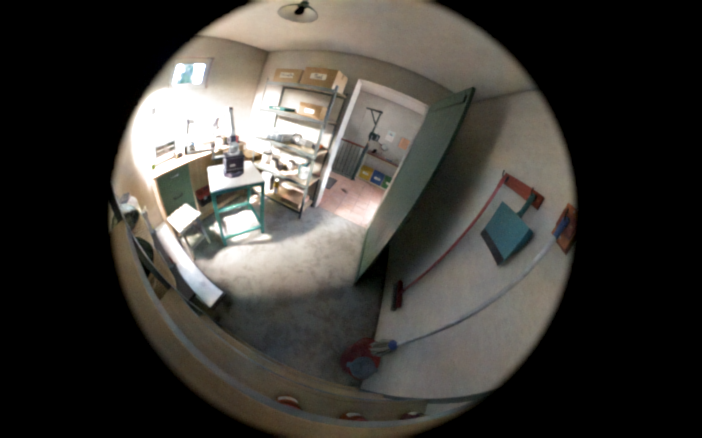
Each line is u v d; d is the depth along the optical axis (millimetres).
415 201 973
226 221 1675
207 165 1655
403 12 262
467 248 735
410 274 1303
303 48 1198
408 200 1113
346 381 774
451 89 1067
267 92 1707
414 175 1182
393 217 1324
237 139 1553
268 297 1215
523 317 183
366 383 731
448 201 1190
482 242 624
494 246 464
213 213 1669
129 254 80
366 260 1583
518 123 398
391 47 791
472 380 184
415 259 1358
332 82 1209
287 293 1323
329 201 2847
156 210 971
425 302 872
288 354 862
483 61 329
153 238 527
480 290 490
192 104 892
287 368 694
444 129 814
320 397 249
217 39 459
